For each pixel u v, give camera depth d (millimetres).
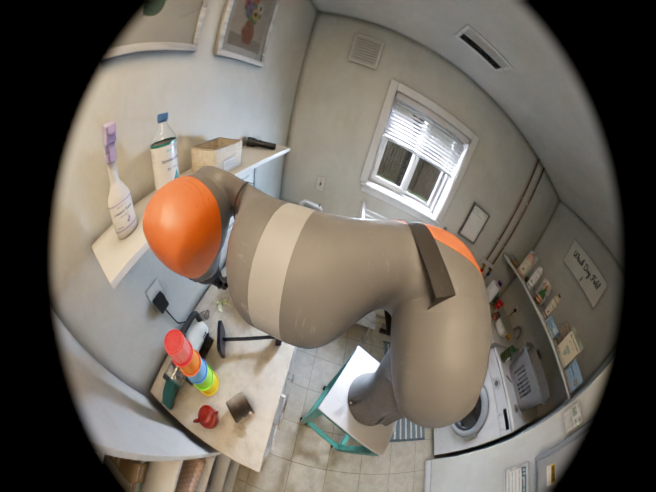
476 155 1019
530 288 994
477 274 156
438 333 134
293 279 136
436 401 116
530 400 524
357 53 816
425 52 711
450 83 789
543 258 1047
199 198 176
